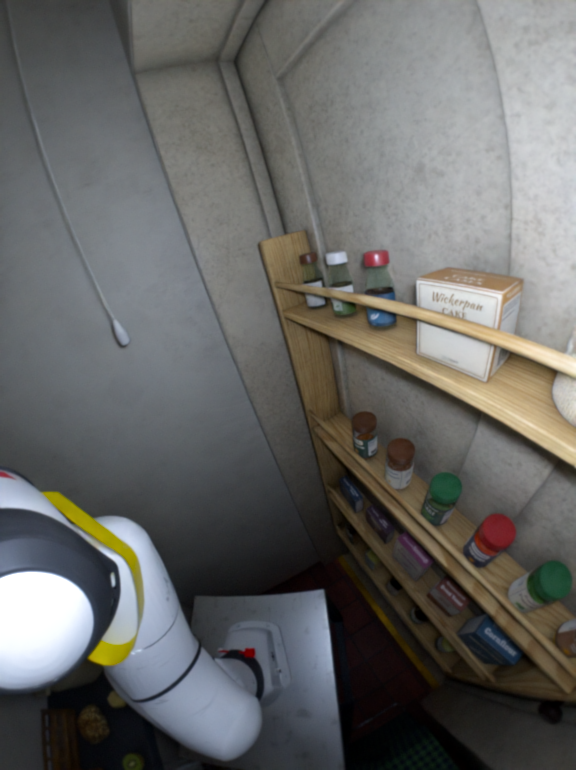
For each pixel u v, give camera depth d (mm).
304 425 686
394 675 733
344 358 491
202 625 518
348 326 294
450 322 148
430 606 374
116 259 372
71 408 443
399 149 172
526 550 221
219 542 851
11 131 168
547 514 185
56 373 401
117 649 126
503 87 64
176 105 249
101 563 116
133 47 137
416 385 335
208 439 632
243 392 616
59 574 77
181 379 533
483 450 247
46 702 288
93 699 334
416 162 168
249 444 698
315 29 117
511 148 90
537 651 131
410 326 256
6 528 69
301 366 485
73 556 90
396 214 226
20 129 175
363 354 425
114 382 467
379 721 572
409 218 215
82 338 402
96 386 452
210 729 137
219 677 197
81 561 94
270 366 559
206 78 237
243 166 347
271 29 144
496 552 218
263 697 309
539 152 76
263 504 849
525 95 57
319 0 85
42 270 315
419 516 298
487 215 144
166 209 370
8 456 401
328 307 369
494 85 71
